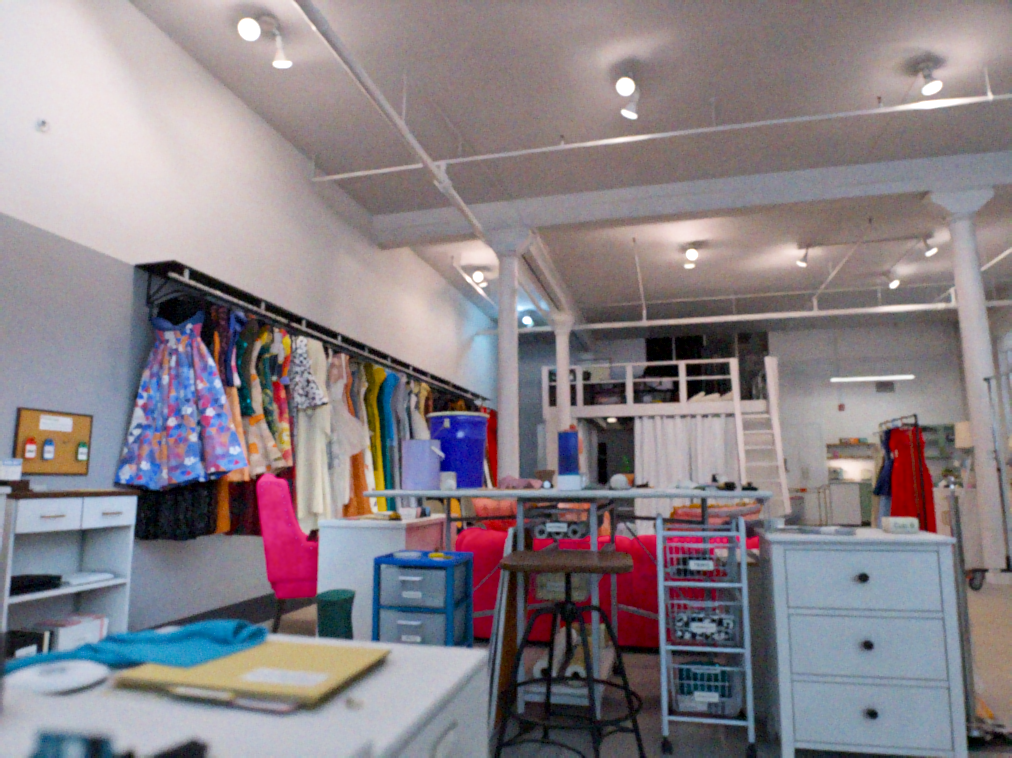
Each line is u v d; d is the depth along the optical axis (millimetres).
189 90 4745
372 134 5924
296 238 6119
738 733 2437
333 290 6779
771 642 2282
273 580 3802
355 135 5938
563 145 5622
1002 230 8174
